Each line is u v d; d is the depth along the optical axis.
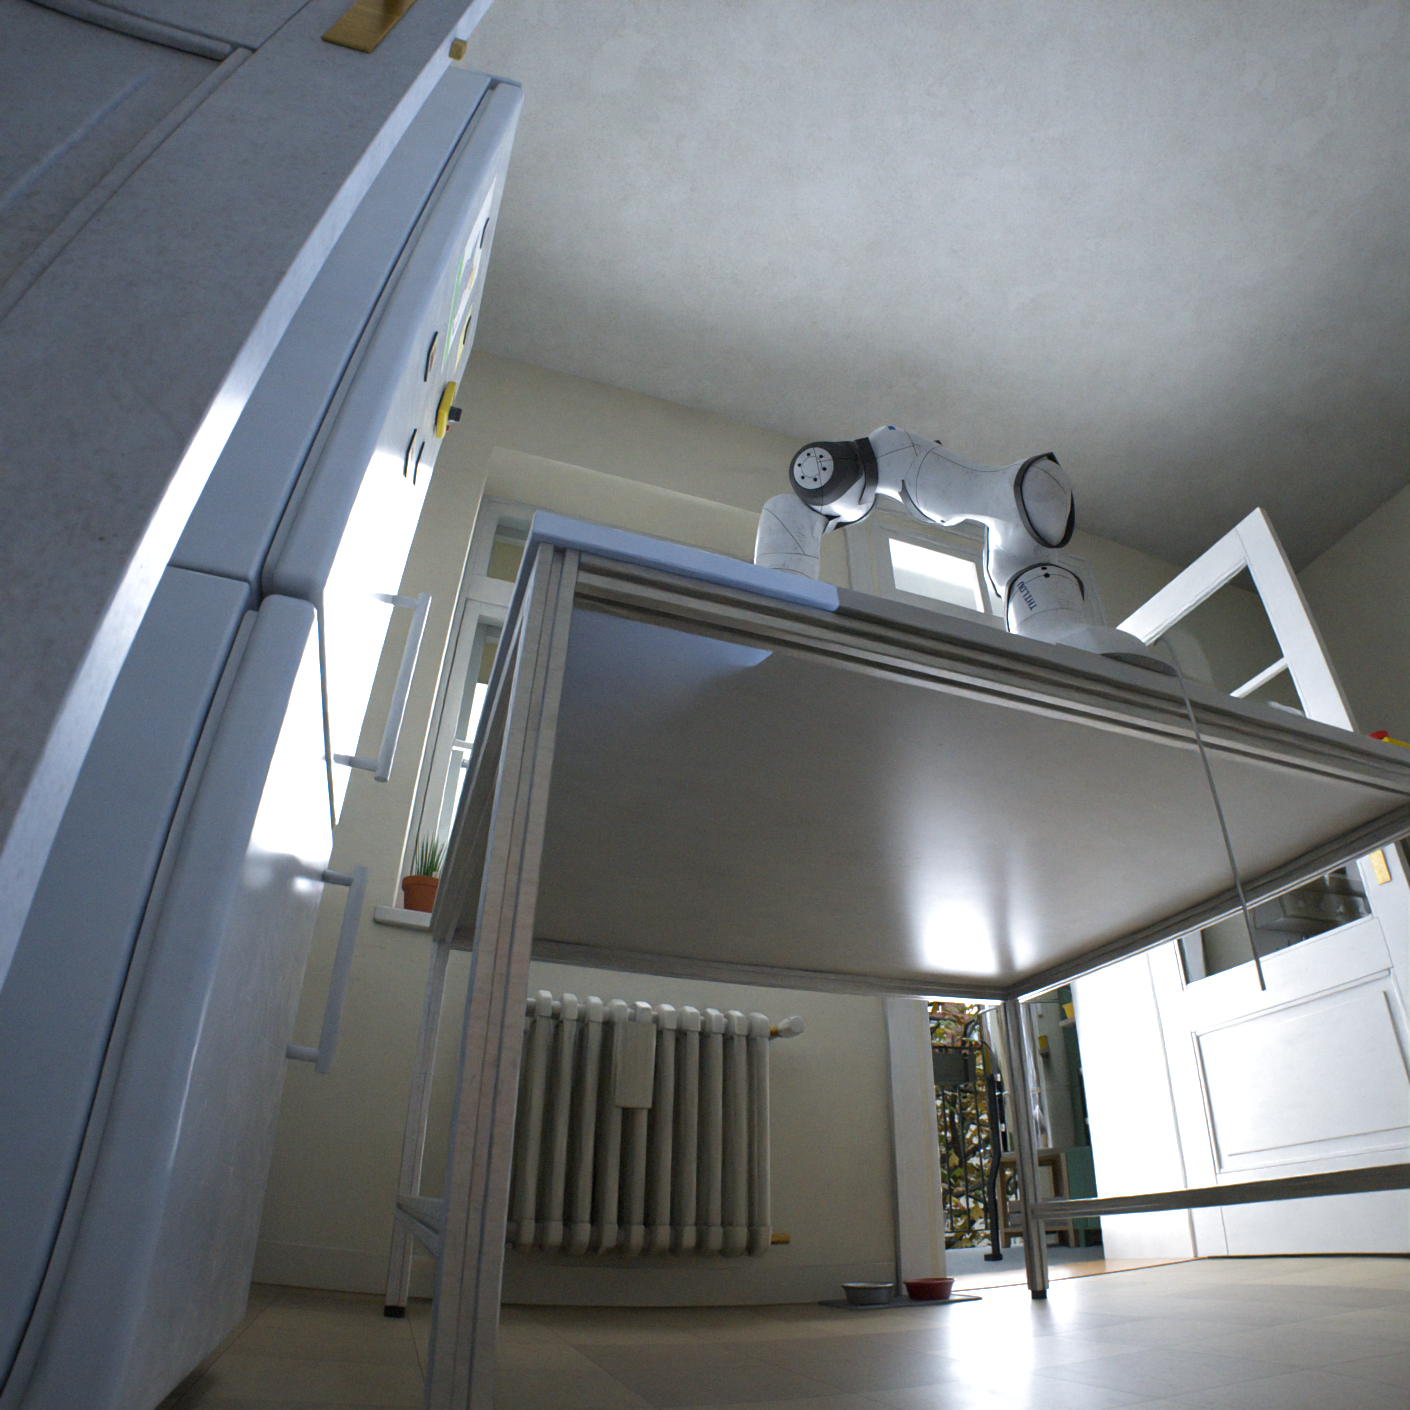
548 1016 1.924
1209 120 2.394
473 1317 0.467
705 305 3.094
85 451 0.323
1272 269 2.816
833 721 1.046
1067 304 3.025
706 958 1.920
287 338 0.891
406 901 2.196
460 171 1.172
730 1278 1.894
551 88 2.418
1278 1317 1.186
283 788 0.742
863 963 1.949
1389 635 3.651
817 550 1.461
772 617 0.835
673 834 1.335
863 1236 2.061
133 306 0.369
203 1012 0.555
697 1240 1.811
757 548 1.470
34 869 0.267
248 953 0.689
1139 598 3.932
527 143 2.568
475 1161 0.517
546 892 1.571
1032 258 2.877
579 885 1.535
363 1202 1.736
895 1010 2.412
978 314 3.087
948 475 1.307
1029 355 3.229
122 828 0.588
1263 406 3.350
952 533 3.652
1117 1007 2.968
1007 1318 1.487
